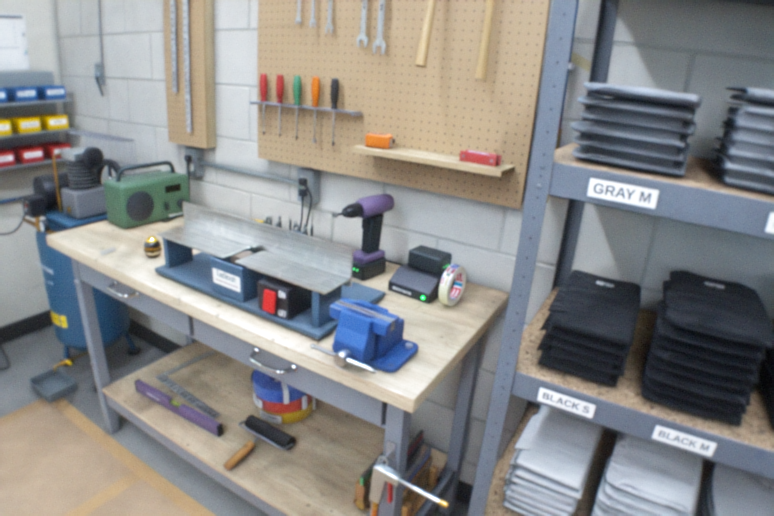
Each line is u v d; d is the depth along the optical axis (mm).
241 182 1924
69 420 1992
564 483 1025
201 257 1502
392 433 1096
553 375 959
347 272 1185
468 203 1464
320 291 1109
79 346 2150
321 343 1130
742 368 799
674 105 787
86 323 1768
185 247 1439
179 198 1906
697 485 946
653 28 1094
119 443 1910
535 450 1108
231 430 1730
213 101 1873
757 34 986
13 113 2244
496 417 1017
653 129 779
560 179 826
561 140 1279
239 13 1707
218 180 1991
